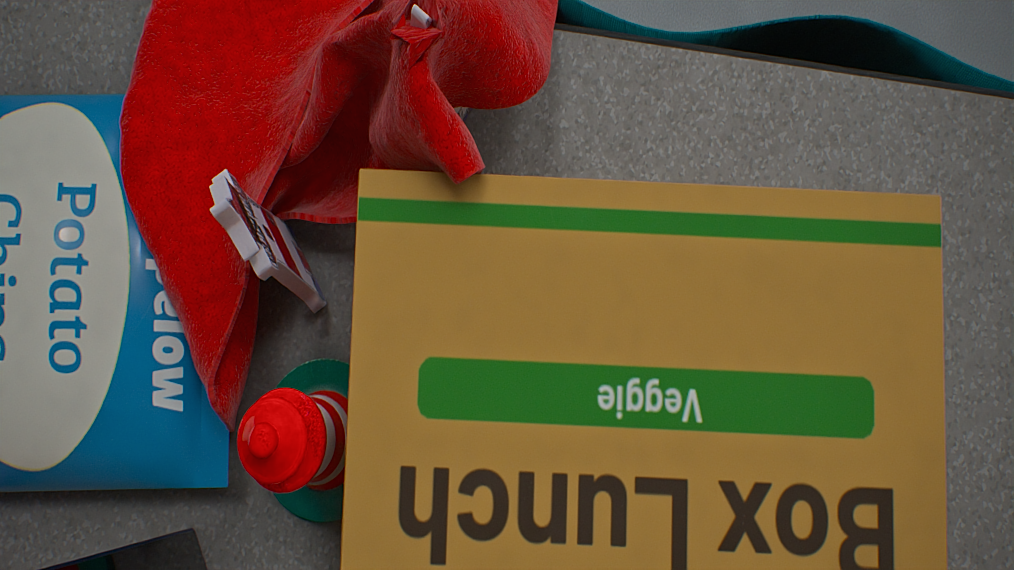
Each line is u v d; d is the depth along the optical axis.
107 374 0.375
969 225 0.422
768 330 0.321
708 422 0.318
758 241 0.324
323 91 0.358
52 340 0.371
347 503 0.315
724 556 0.313
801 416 0.318
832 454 0.317
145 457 0.380
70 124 0.388
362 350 0.320
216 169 0.386
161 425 0.382
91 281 0.375
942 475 0.316
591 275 0.323
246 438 0.312
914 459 0.317
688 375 0.319
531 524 0.314
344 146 0.411
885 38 0.449
